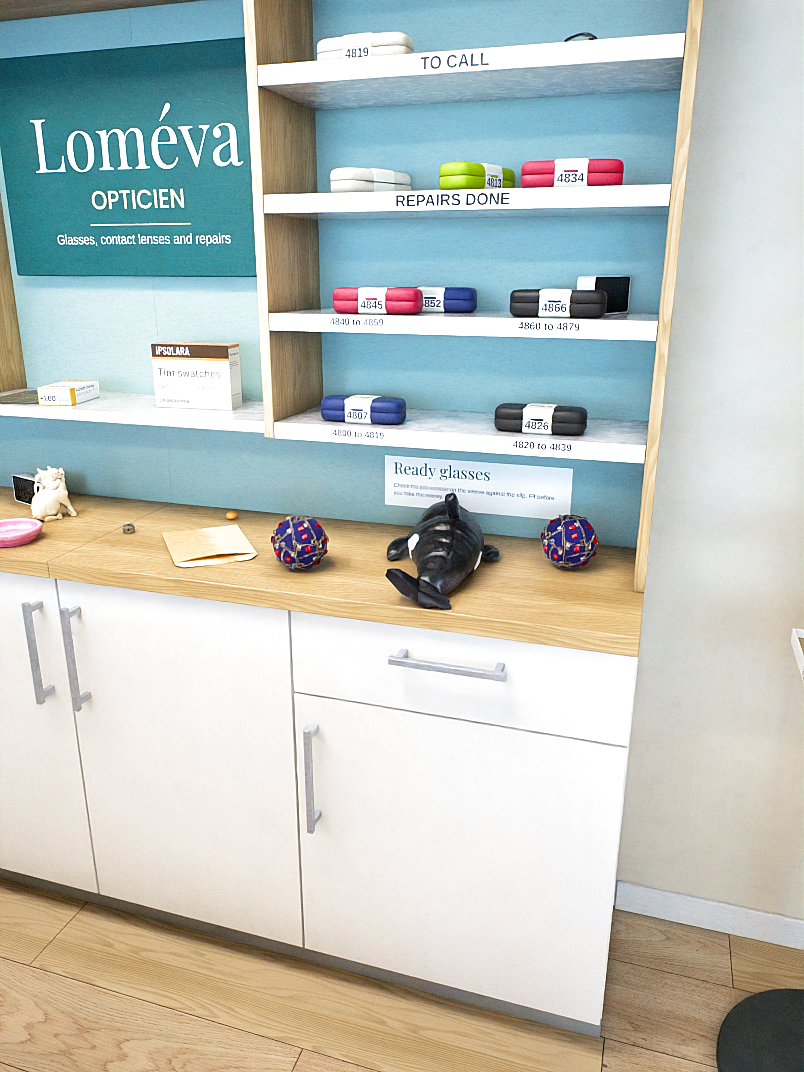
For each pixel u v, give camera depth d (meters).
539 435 1.433
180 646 1.553
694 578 1.654
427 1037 1.606
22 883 2.001
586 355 1.573
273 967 1.766
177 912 1.771
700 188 1.448
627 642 1.264
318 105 1.539
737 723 1.715
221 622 1.507
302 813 1.582
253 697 1.536
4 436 2.059
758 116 1.390
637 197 1.247
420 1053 1.573
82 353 1.917
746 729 1.713
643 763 1.808
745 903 1.833
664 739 1.776
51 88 1.714
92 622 1.602
